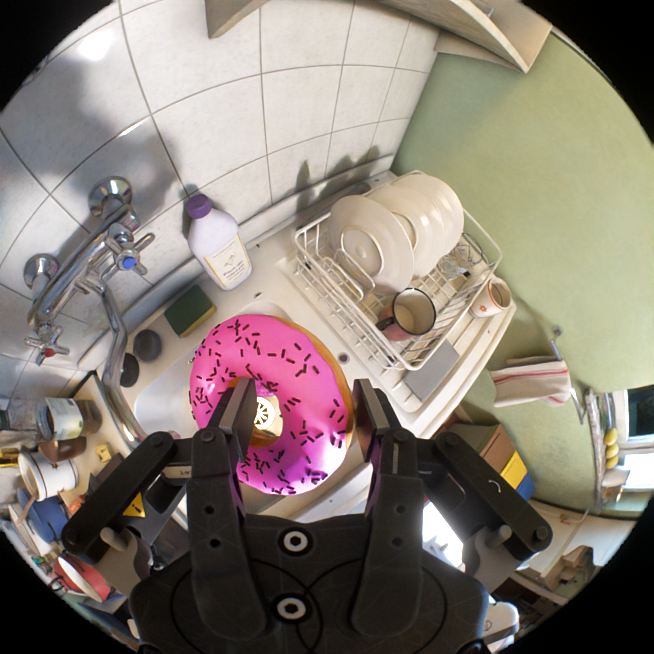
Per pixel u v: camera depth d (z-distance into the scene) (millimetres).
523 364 566
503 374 639
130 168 175
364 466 384
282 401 94
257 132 263
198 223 265
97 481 268
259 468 97
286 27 112
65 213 139
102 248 160
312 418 87
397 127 437
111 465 296
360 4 87
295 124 289
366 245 345
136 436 125
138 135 148
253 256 475
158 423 421
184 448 63
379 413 83
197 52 99
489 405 912
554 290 387
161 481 59
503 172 341
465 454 57
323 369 93
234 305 442
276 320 104
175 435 170
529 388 535
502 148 300
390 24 132
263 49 136
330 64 199
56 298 139
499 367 733
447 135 388
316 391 89
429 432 400
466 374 445
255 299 450
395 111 374
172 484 58
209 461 56
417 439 73
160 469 51
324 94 255
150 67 83
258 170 336
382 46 183
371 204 295
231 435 73
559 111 116
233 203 365
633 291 146
